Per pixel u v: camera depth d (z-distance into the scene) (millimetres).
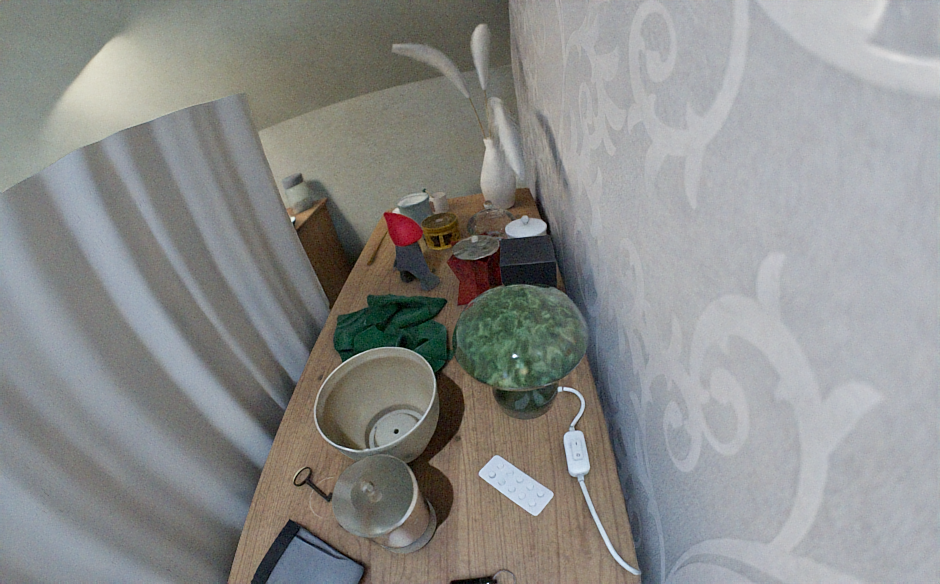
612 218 379
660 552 274
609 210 385
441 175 1448
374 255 921
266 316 607
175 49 656
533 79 739
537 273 496
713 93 142
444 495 395
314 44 876
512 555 323
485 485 398
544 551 321
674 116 192
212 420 426
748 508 144
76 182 214
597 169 401
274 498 407
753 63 103
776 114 101
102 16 375
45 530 110
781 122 100
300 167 1401
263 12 674
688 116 175
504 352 353
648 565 305
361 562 332
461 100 1246
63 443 174
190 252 426
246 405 499
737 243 156
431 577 313
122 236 288
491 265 645
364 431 469
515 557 321
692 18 132
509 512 366
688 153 188
